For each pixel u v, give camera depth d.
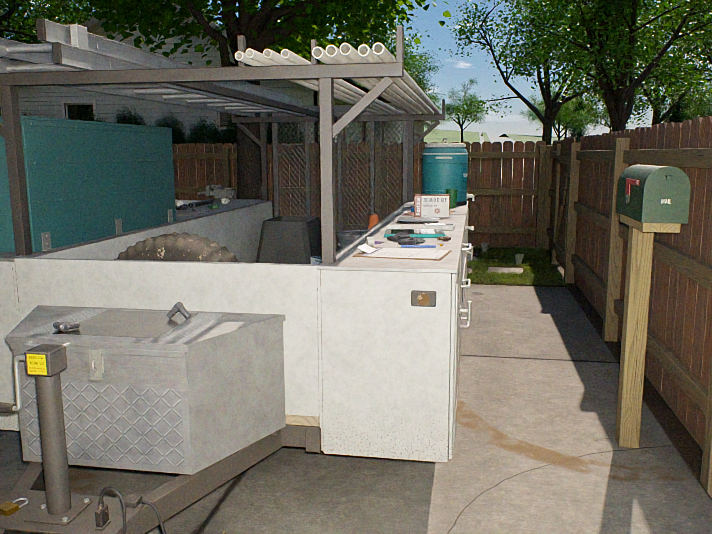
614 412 3.409
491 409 3.456
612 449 2.985
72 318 2.093
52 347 1.633
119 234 2.988
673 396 3.365
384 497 2.576
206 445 1.910
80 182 2.705
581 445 3.027
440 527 2.368
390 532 2.338
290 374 2.204
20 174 2.330
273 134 5.139
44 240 2.482
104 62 2.291
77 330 1.947
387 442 2.186
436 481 2.700
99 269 2.258
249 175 8.885
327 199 2.143
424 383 2.130
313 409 2.211
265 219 5.067
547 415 3.374
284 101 4.535
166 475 2.760
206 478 1.940
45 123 2.472
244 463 2.088
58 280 2.292
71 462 1.936
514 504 2.521
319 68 2.076
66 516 1.671
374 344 2.136
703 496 2.574
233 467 2.043
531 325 5.134
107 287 2.264
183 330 1.945
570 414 3.386
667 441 3.065
